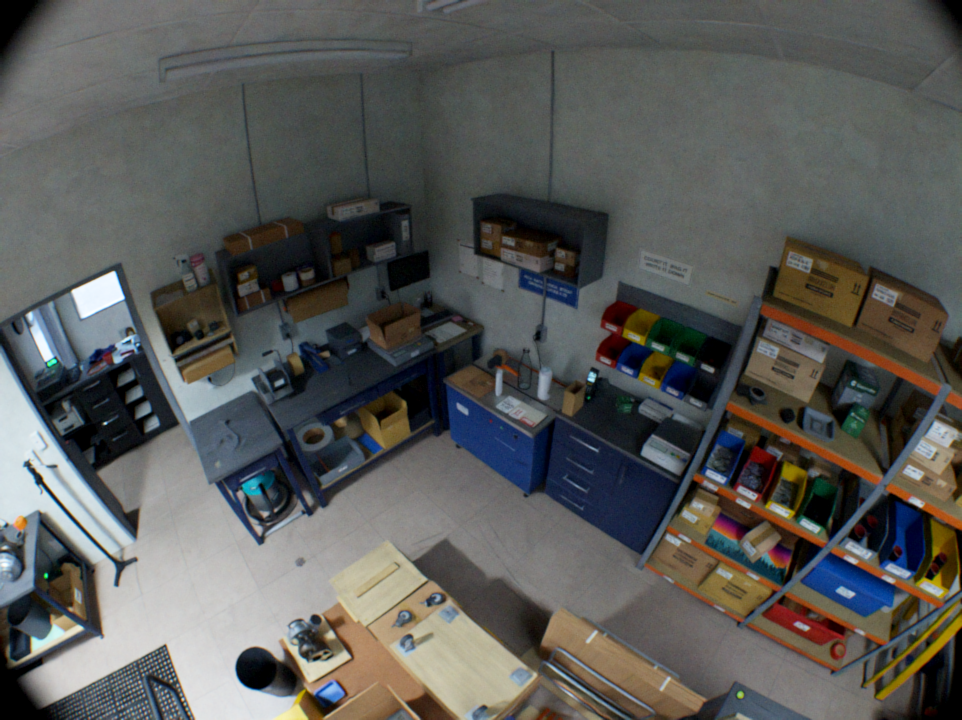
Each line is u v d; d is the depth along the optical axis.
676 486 1.915
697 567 2.000
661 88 1.585
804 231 1.395
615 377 2.597
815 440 1.232
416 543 2.548
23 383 1.301
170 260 1.934
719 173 1.592
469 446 3.129
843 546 1.207
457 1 0.929
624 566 2.346
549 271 2.370
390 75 2.505
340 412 2.591
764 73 1.193
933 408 0.796
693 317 2.005
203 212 1.991
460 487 2.996
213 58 1.016
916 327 0.875
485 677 1.393
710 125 1.509
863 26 0.498
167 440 3.202
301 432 3.083
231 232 2.194
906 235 1.012
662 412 2.283
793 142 1.257
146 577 1.923
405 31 1.386
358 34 1.330
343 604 1.778
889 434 1.188
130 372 2.956
